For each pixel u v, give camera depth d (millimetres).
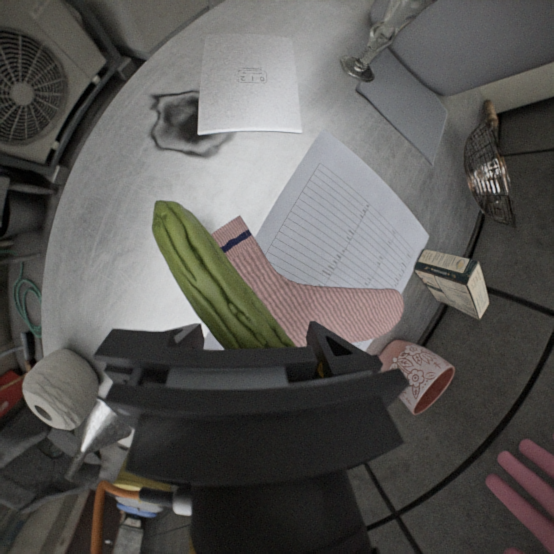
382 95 140
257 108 126
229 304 93
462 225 234
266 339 97
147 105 98
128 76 411
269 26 86
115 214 125
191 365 53
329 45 107
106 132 94
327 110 140
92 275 133
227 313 91
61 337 134
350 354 98
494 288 200
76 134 447
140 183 124
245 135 134
